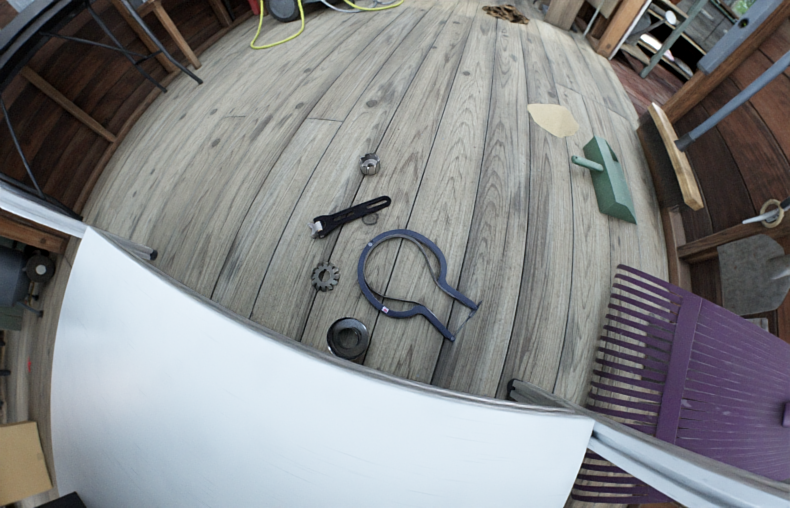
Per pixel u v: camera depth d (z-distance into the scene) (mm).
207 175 541
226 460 157
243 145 564
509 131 550
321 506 147
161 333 195
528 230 465
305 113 587
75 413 144
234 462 157
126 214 528
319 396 181
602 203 465
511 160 519
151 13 465
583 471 306
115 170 617
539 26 853
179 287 232
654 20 766
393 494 152
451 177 505
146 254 440
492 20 831
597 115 597
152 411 166
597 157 476
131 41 470
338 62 674
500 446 163
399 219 476
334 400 180
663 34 817
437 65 650
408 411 176
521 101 594
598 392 359
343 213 469
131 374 178
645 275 288
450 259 451
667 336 215
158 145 619
